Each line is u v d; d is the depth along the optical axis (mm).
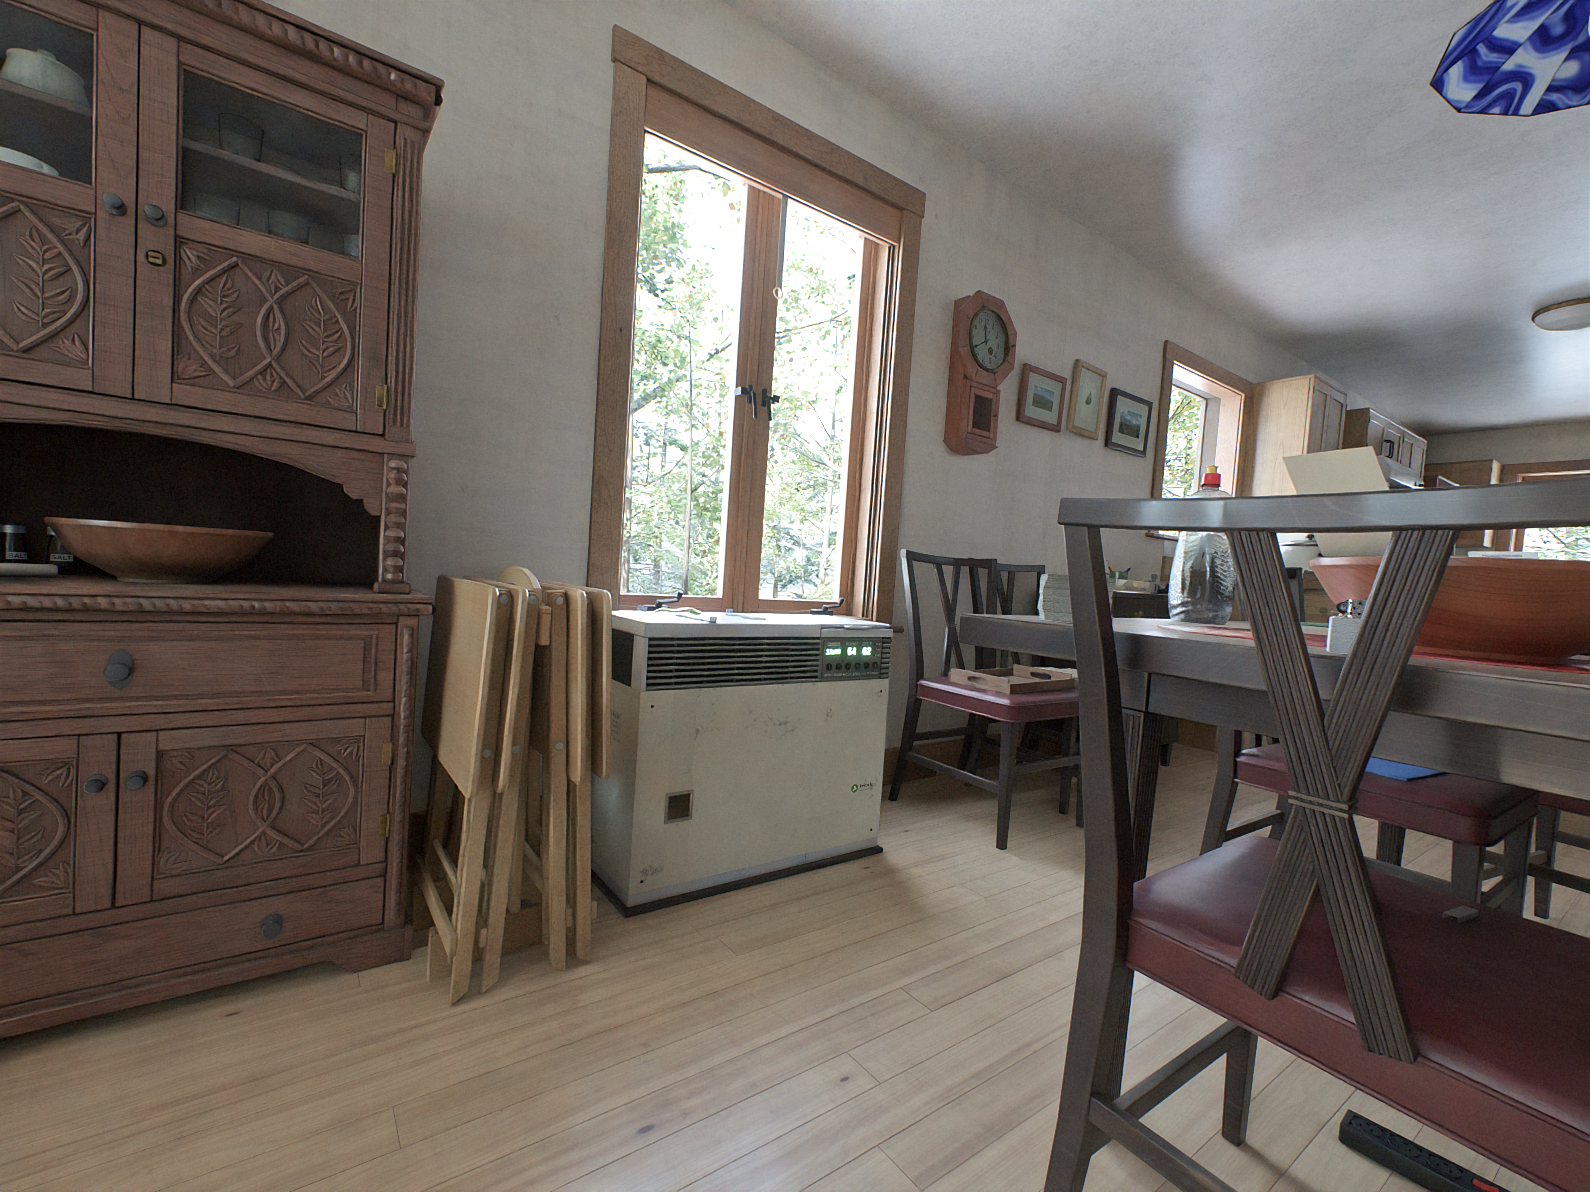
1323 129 2429
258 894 1206
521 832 1343
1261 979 643
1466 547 6246
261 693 1187
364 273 1261
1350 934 577
